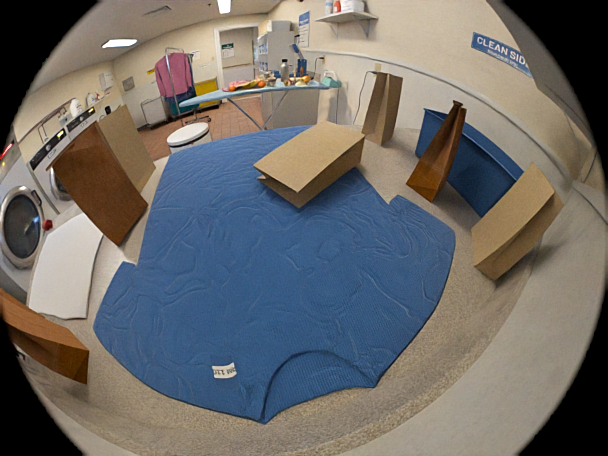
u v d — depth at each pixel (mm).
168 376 172
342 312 247
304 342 222
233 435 122
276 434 120
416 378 146
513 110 276
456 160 400
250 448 90
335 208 364
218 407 160
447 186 452
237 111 3294
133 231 323
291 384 190
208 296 253
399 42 612
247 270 282
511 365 56
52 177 563
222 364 197
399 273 283
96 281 240
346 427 104
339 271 285
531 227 165
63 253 257
